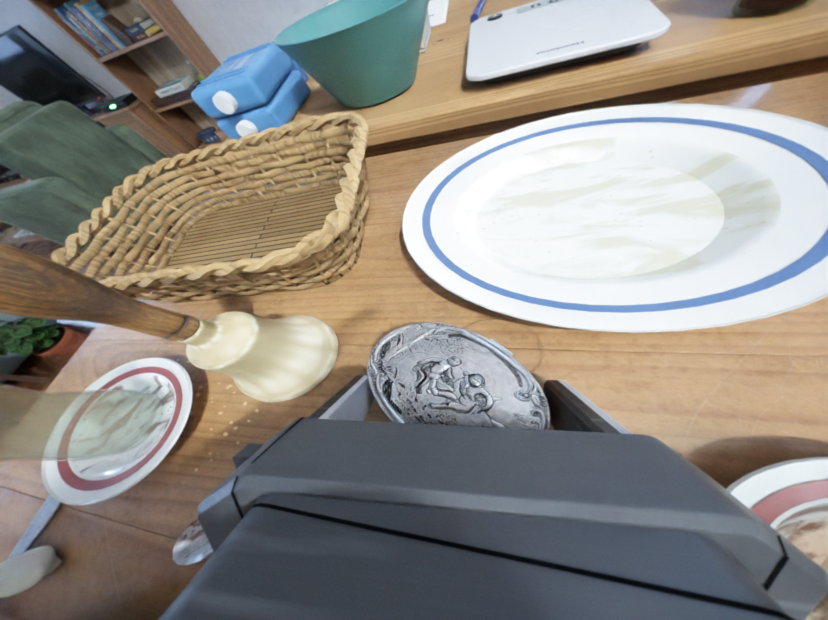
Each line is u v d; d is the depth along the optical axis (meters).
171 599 0.132
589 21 0.261
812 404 0.111
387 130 0.303
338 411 0.100
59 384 0.235
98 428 0.191
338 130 0.232
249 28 1.728
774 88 0.206
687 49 0.227
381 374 0.134
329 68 0.276
